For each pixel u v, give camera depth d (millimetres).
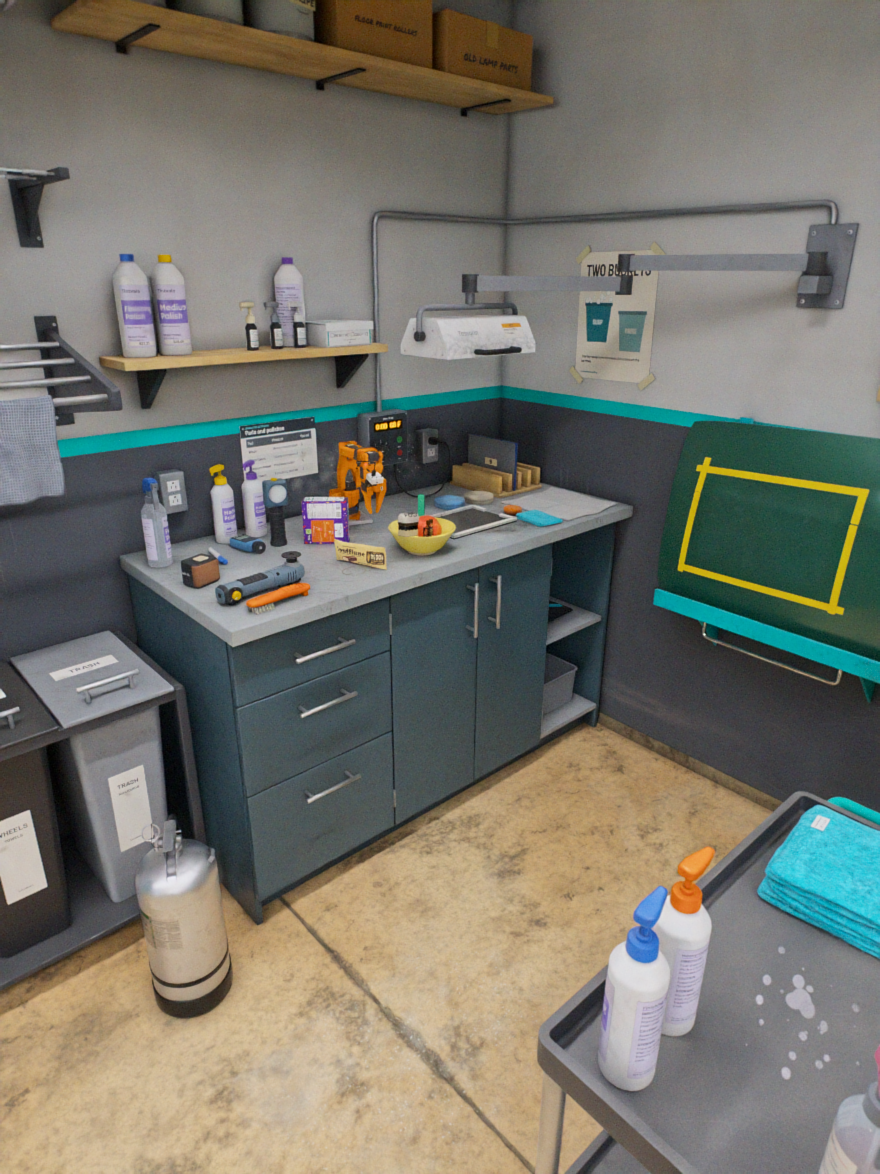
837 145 1890
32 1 1641
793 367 2101
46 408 1536
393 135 2312
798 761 2386
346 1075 1668
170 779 2311
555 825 2430
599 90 2323
